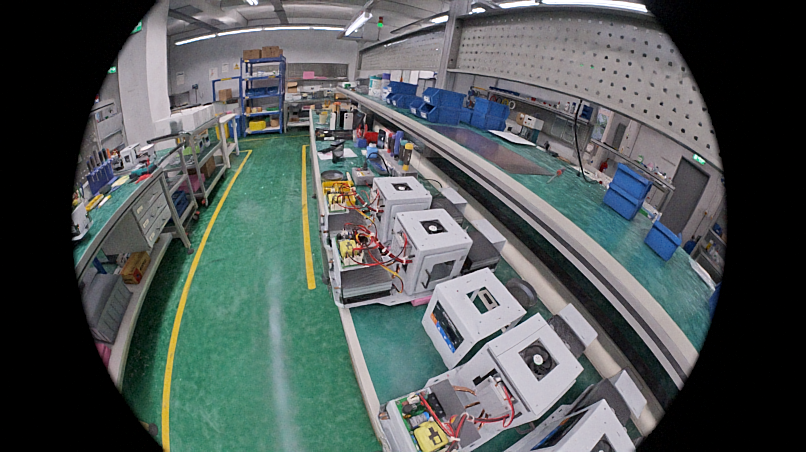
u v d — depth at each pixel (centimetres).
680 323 14.9
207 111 189.0
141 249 87.6
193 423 55.5
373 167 129.1
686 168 258.6
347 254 42.2
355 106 273.3
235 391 79.8
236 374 87.6
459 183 100.8
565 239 36.0
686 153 244.3
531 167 58.3
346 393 95.5
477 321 38.0
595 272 30.1
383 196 66.7
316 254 175.8
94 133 56.4
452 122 92.7
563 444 16.4
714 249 126.0
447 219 58.7
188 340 91.5
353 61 642.6
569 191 48.6
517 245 71.2
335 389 96.2
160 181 106.7
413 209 67.2
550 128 314.9
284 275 152.6
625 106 35.9
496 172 51.8
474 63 85.9
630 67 30.6
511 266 74.2
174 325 94.6
